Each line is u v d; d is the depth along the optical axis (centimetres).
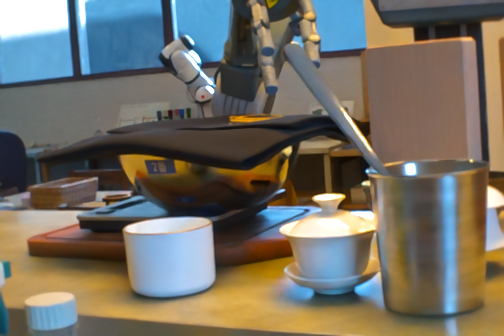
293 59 67.5
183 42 439.9
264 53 87.1
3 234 112.4
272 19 102.5
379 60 86.8
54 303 47.3
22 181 462.0
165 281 71.1
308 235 67.2
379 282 71.5
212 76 490.7
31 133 621.4
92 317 67.9
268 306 66.9
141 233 77.5
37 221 122.1
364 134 98.6
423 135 83.8
